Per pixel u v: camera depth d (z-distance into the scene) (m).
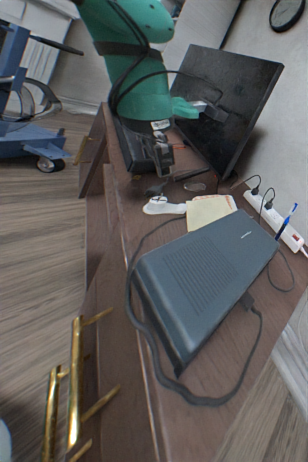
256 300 0.315
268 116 0.853
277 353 0.571
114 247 0.336
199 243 0.319
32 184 0.735
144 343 0.211
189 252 0.295
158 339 0.217
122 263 0.298
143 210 0.377
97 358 0.276
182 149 0.762
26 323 0.421
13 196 0.661
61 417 0.342
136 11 0.179
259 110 0.539
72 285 0.515
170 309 0.216
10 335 0.397
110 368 0.246
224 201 0.522
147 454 0.169
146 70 0.223
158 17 0.197
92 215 0.618
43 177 0.787
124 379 0.220
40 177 0.780
